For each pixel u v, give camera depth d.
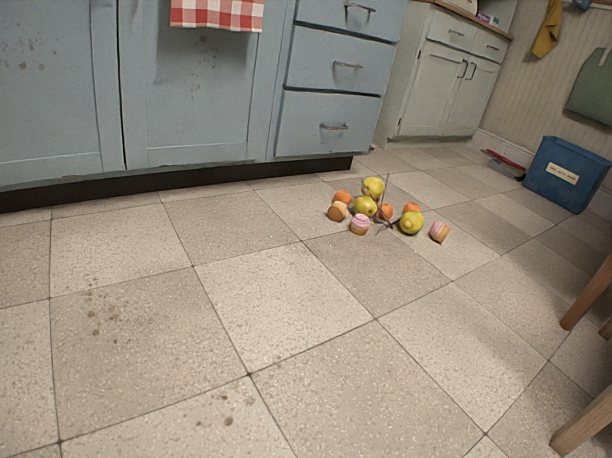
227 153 0.959
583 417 0.438
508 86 1.927
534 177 1.649
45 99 0.637
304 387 0.540
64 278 0.638
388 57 1.077
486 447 0.479
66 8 0.567
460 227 1.143
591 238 1.297
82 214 0.835
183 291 0.677
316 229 0.970
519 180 1.796
